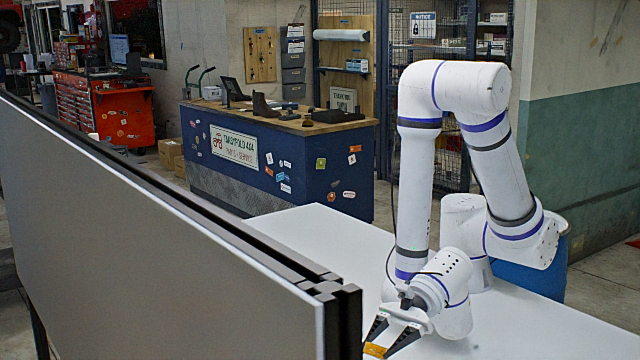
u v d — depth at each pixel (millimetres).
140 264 770
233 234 587
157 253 702
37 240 1514
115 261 878
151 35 10292
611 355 1506
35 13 13135
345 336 451
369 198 4619
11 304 3703
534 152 3535
